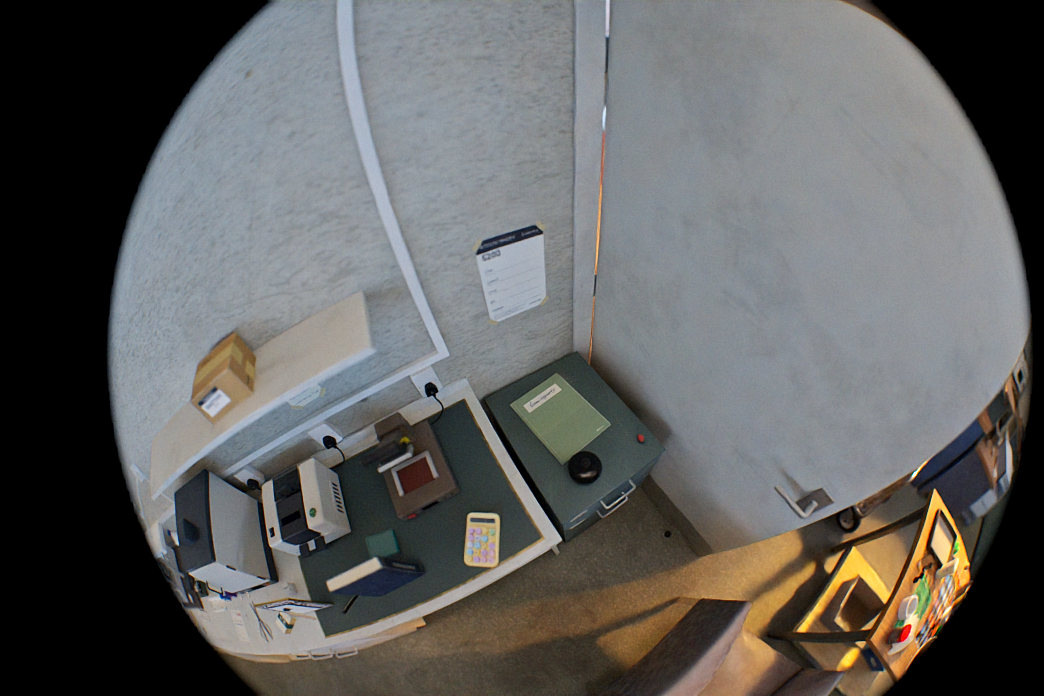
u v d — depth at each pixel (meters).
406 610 0.587
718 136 0.477
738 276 0.607
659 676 0.621
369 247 0.591
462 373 1.042
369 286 0.650
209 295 0.368
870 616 0.718
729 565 1.314
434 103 0.466
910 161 0.200
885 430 0.400
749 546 1.368
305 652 0.496
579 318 1.201
